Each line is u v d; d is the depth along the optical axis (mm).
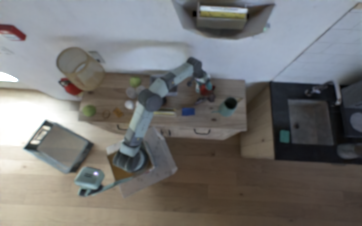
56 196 2032
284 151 1317
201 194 2063
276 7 787
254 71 1345
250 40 1007
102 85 1448
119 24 939
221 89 1457
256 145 1711
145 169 1121
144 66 1360
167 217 1995
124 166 947
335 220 2019
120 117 1382
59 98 2279
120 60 1292
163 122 1378
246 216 2012
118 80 1461
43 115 2270
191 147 2199
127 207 2015
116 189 2061
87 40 1085
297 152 1317
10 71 1579
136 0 789
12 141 2181
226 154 2185
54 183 2066
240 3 773
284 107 1405
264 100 1588
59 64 1018
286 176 2130
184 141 2217
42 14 904
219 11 731
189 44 1072
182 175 2113
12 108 2286
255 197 2064
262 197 2066
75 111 2290
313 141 1534
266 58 1170
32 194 2034
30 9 878
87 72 1015
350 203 2067
